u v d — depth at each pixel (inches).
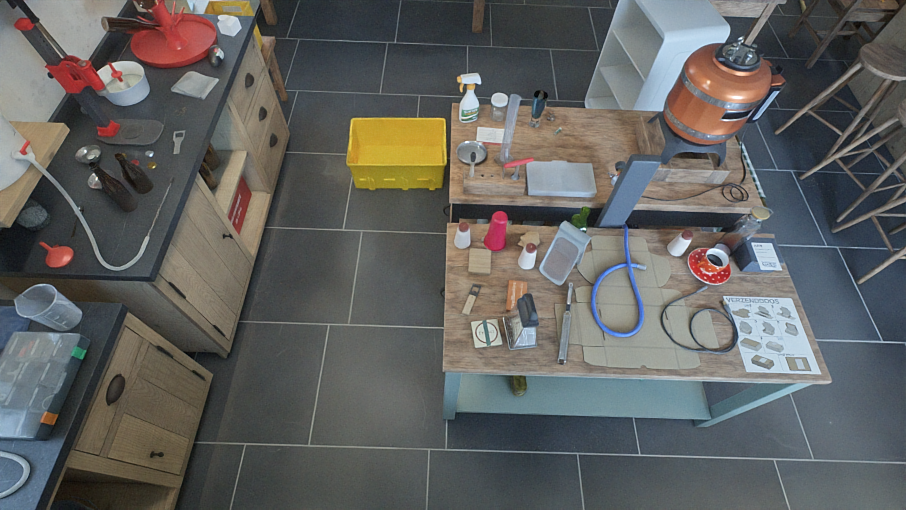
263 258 103.91
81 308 59.48
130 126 75.36
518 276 67.28
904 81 123.00
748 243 67.80
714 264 67.11
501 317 63.90
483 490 81.21
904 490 83.11
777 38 151.79
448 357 60.77
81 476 67.94
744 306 65.79
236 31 89.13
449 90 134.30
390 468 82.60
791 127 130.37
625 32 112.25
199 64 84.44
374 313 97.83
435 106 130.71
